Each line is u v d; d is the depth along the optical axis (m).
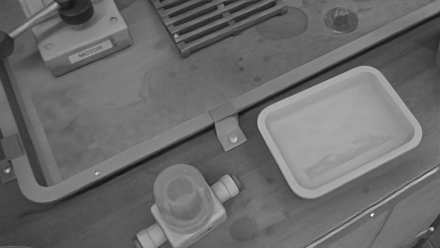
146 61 0.505
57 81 0.489
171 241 0.390
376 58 0.518
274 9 0.530
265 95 0.457
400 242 0.918
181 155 0.452
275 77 0.499
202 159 0.451
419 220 0.840
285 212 0.426
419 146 0.464
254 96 0.456
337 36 0.530
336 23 0.539
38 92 0.482
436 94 0.496
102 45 0.489
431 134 0.471
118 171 0.442
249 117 0.476
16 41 0.514
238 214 0.424
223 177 0.423
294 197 0.434
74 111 0.471
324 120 0.473
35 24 0.440
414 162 0.455
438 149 0.463
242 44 0.520
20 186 0.403
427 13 0.517
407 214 0.730
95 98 0.480
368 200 0.434
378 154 0.454
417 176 0.448
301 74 0.471
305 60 0.512
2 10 0.536
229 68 0.503
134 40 0.519
